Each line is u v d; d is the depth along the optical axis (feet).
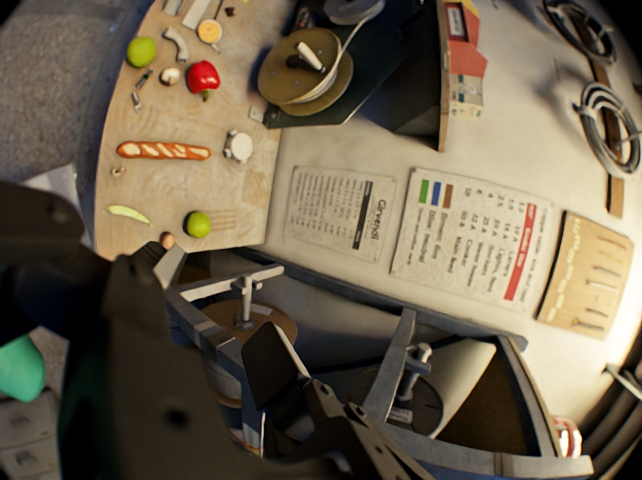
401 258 1.866
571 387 0.847
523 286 1.280
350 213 2.084
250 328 1.791
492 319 1.454
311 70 1.302
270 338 0.279
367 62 1.454
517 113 1.123
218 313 1.913
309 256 2.392
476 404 1.218
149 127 1.180
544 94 0.896
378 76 1.433
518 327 1.309
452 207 1.585
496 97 1.199
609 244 0.686
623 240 0.554
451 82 1.038
